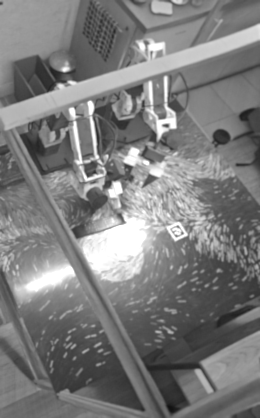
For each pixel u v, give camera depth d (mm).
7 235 1423
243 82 2871
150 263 1378
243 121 2696
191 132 1650
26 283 1341
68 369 1214
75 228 1423
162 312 1298
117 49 2115
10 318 1873
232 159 2544
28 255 1388
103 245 1408
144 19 1849
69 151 1555
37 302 1311
